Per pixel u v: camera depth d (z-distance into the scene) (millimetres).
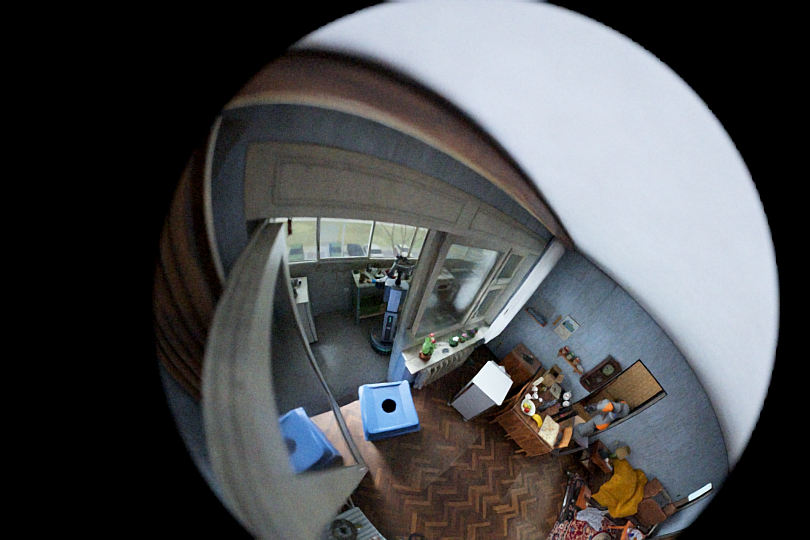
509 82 93
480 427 2170
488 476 1610
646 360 1575
